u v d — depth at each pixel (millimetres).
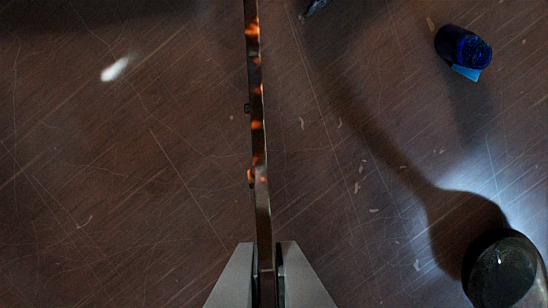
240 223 382
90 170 343
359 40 347
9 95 315
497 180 414
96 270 373
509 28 366
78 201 350
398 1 342
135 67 324
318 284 118
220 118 348
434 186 404
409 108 374
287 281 121
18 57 308
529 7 363
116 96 328
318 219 395
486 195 418
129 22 313
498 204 424
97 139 336
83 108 327
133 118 336
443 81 371
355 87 359
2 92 314
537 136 406
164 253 379
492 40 366
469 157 400
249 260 142
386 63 357
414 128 381
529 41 373
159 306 395
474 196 416
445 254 433
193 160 355
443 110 380
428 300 448
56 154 335
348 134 372
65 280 371
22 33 304
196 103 340
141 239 370
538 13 366
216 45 329
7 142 326
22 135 326
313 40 340
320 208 391
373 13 342
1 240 350
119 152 343
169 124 342
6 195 339
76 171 342
